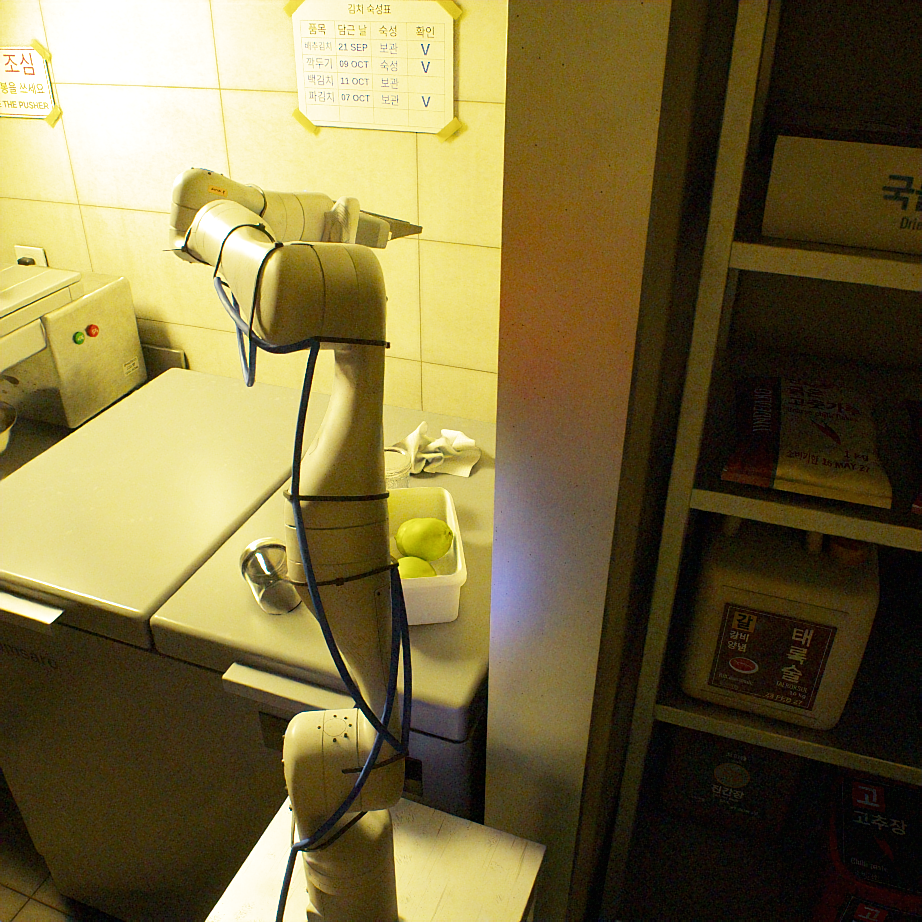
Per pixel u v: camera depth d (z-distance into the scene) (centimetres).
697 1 77.3
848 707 129.3
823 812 180.1
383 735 73.2
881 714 128.0
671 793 175.7
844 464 106.5
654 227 74.2
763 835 172.5
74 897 175.3
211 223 85.9
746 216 102.4
